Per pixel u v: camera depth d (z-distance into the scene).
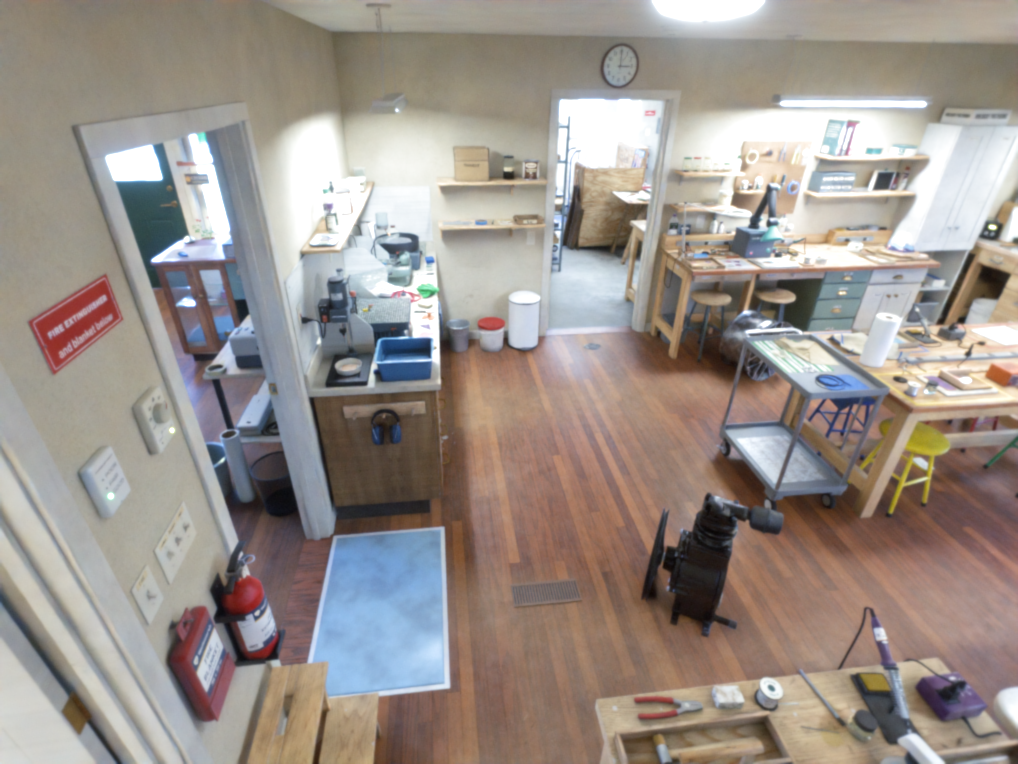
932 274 5.195
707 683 2.192
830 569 2.707
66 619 0.974
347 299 2.481
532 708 2.100
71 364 0.952
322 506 2.748
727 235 4.722
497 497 3.148
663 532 2.431
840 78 4.273
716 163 4.373
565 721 2.058
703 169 4.505
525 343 4.790
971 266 4.940
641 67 4.060
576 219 7.419
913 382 2.704
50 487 0.868
